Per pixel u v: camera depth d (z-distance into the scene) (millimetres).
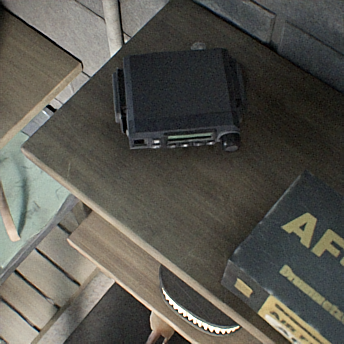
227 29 616
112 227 815
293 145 558
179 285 714
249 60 599
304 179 460
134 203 530
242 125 566
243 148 556
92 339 1136
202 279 501
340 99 581
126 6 744
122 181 539
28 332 1762
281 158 552
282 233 441
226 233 519
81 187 536
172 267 509
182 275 507
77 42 929
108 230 813
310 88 586
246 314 488
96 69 960
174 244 514
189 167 546
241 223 523
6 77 955
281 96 581
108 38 795
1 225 1265
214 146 556
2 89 945
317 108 576
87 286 2066
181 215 526
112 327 1147
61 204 1287
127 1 733
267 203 532
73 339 1136
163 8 627
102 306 1164
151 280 783
